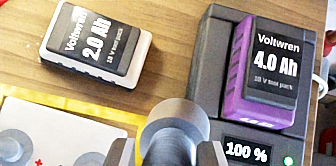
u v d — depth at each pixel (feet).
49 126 1.217
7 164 1.164
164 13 1.691
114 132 1.250
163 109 0.606
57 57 1.460
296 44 1.418
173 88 1.633
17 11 1.574
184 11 1.710
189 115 0.592
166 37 1.671
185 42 1.683
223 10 1.562
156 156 0.517
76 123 1.234
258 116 1.382
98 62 1.445
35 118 1.214
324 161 3.525
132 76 1.496
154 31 1.666
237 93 1.382
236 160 1.446
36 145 1.199
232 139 1.459
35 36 1.568
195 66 1.566
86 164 1.157
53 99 1.525
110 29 1.479
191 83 1.558
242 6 1.768
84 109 1.540
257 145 1.473
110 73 1.483
